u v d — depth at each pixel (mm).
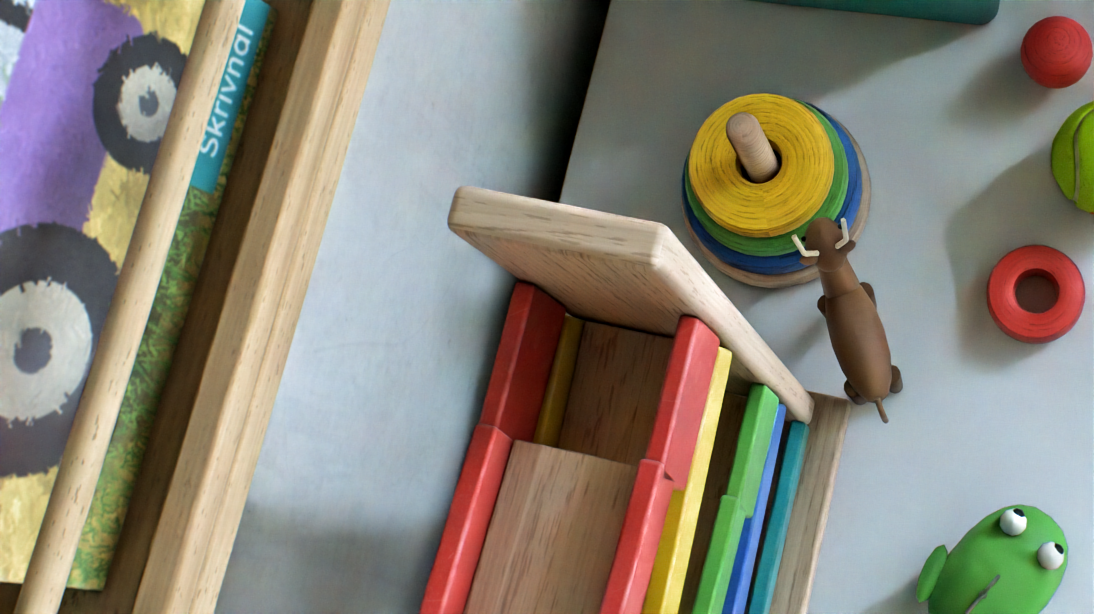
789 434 859
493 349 940
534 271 539
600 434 624
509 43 872
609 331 628
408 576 876
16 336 435
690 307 546
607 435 623
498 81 867
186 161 431
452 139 820
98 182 454
